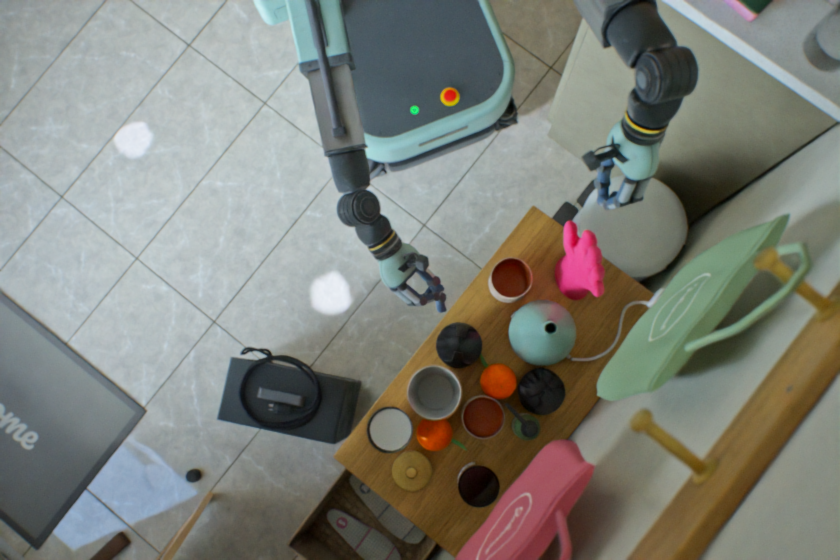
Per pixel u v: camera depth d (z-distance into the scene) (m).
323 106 1.210
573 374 1.429
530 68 2.154
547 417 1.423
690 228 1.975
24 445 2.112
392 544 2.015
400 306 2.099
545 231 1.463
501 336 1.445
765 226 0.856
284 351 2.104
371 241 1.271
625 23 0.912
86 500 2.090
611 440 1.114
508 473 1.415
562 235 1.460
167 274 2.150
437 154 2.046
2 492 2.101
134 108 2.213
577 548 0.889
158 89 2.215
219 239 2.152
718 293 0.829
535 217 1.468
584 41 1.539
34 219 2.193
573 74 1.697
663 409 0.981
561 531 0.731
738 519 0.576
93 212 2.184
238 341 2.115
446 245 2.111
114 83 2.226
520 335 1.324
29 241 2.186
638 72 0.897
